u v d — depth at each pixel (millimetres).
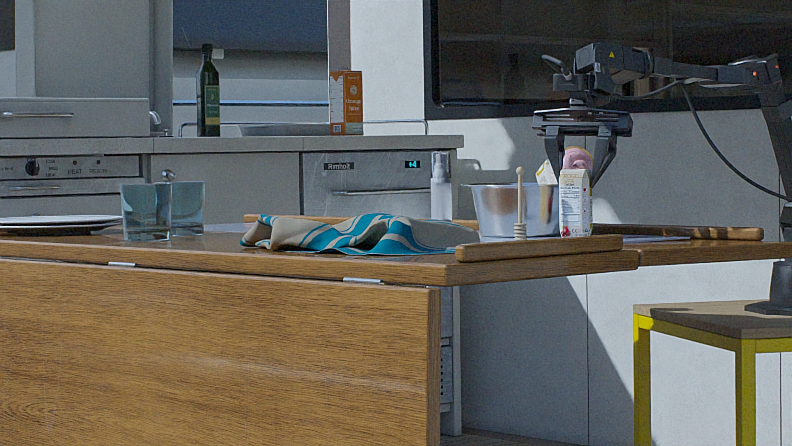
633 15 6674
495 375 5314
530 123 5166
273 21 8252
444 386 5211
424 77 5491
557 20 6391
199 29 7960
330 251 2393
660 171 4809
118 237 2938
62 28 5076
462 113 5371
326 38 8457
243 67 8283
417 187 5118
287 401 2301
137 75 5258
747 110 4584
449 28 6029
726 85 2847
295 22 8341
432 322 2104
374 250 2312
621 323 4934
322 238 2414
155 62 5290
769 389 4566
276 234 2422
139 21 5252
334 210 4909
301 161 4836
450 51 9002
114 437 2609
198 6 7973
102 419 2633
